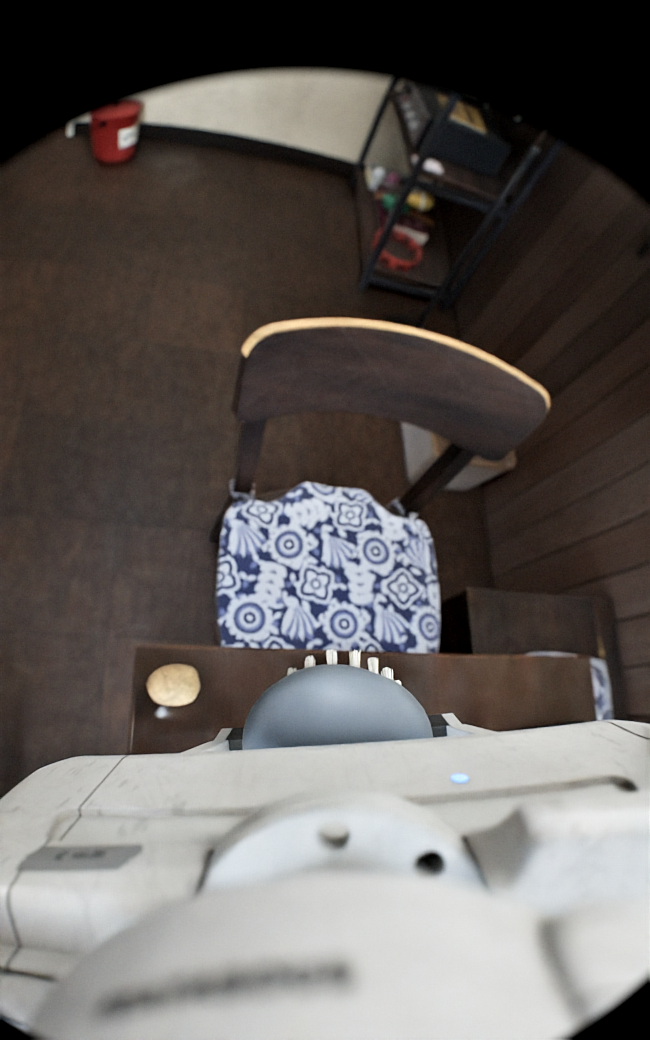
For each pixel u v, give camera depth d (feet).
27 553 3.635
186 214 4.967
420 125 3.771
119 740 3.478
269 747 0.527
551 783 0.347
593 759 0.373
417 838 0.268
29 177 4.589
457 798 0.352
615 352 3.266
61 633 3.559
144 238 4.725
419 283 5.250
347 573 2.564
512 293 4.502
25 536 3.663
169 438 4.203
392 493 4.679
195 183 5.147
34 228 4.415
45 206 4.526
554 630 3.058
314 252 5.296
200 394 4.399
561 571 3.803
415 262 5.117
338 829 0.332
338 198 5.708
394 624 2.563
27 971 0.242
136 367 4.298
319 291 5.139
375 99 4.747
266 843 0.274
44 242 4.400
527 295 4.271
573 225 3.593
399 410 2.145
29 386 3.978
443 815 0.335
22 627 3.491
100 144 4.653
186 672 1.404
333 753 0.449
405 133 4.067
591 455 3.522
